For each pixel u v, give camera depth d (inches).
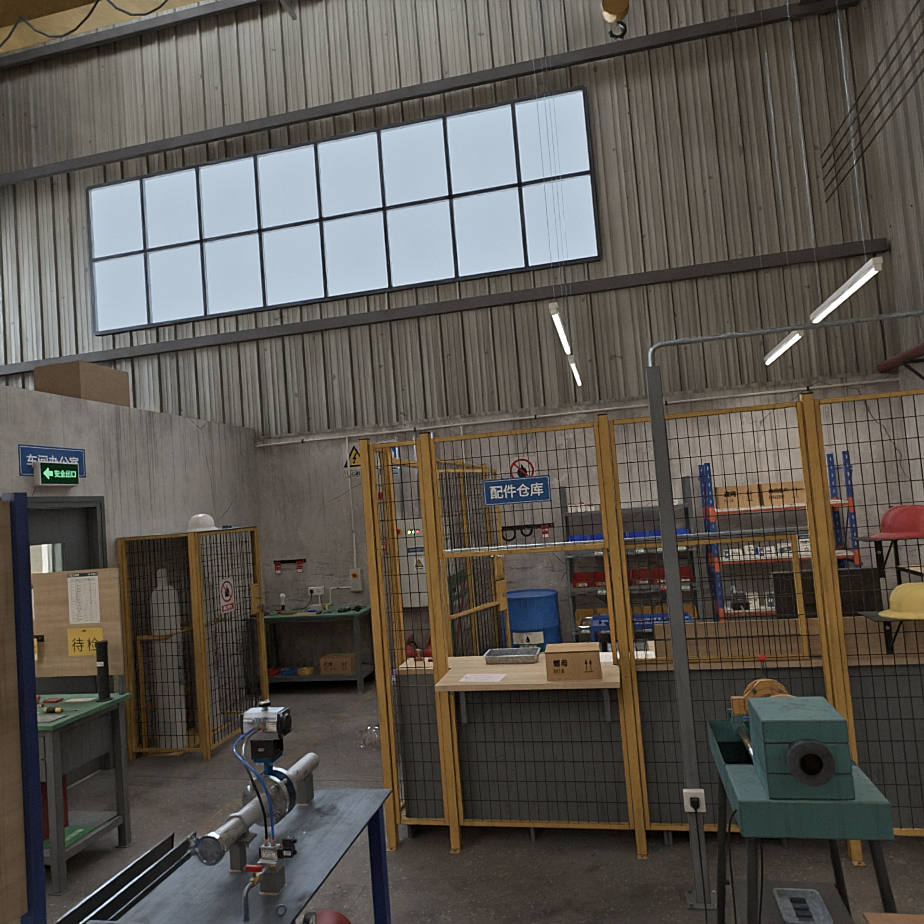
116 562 222.07
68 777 199.94
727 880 110.46
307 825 95.86
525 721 147.24
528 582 285.57
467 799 149.36
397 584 164.69
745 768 93.56
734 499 251.16
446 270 299.93
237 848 84.83
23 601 69.41
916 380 243.65
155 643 224.09
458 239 299.24
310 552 307.01
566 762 145.09
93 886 142.40
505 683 134.65
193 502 265.11
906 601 122.12
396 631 163.24
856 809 81.49
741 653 138.39
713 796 138.60
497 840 148.26
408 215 304.59
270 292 317.86
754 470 268.07
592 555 261.35
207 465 276.41
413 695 152.77
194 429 269.99
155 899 79.85
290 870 83.99
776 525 265.67
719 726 113.64
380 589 151.67
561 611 282.24
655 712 141.57
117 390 246.80
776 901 103.53
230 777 197.25
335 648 302.89
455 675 144.10
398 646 163.00
